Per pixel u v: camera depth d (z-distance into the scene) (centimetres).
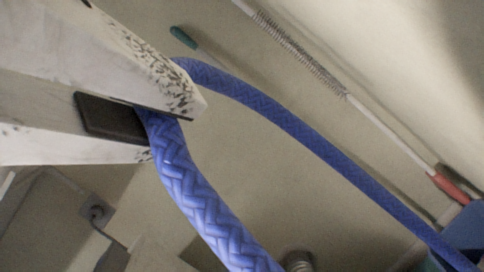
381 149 135.3
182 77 12.0
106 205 140.1
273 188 139.0
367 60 73.4
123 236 144.1
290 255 142.9
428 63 44.8
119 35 9.7
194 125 132.4
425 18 33.3
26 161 9.7
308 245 145.2
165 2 121.2
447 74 42.6
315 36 96.7
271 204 140.7
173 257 127.3
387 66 64.4
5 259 147.6
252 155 135.5
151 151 11.3
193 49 122.0
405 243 146.1
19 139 9.1
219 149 134.8
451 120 62.1
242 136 133.6
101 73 9.0
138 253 116.2
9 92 9.3
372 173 137.8
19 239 144.8
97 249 145.8
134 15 122.2
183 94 11.1
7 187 106.2
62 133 9.7
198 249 145.7
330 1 54.0
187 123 132.2
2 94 9.0
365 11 45.7
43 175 137.2
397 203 22.4
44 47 7.6
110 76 9.2
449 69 40.5
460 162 95.9
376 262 148.3
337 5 53.1
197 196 10.0
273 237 144.5
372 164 136.8
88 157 11.0
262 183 138.4
